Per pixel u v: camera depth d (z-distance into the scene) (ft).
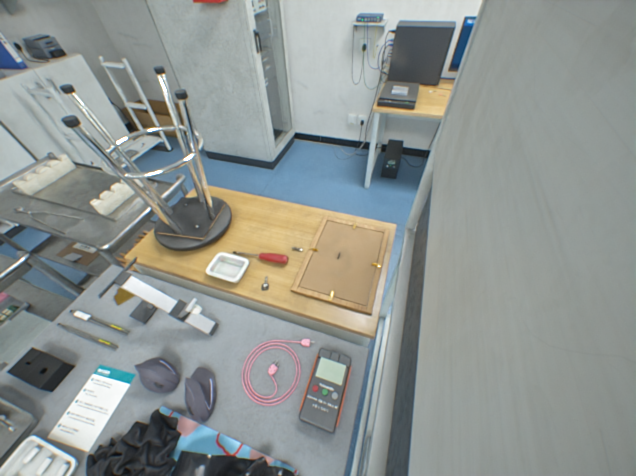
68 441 1.789
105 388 1.994
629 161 0.329
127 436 1.663
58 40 8.337
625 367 0.275
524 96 0.686
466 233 0.882
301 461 1.676
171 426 1.797
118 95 10.362
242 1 5.601
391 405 1.857
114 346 2.194
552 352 0.379
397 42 6.338
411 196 7.686
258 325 2.277
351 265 2.736
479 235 0.763
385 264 2.771
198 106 7.932
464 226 0.922
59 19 8.252
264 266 2.809
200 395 1.776
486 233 0.716
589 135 0.411
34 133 7.317
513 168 0.647
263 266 2.809
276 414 1.846
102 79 9.719
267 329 2.251
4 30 7.252
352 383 1.956
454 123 1.606
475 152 1.007
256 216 3.326
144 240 3.121
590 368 0.314
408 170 8.536
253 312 2.359
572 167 0.432
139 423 1.793
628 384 0.269
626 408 0.265
